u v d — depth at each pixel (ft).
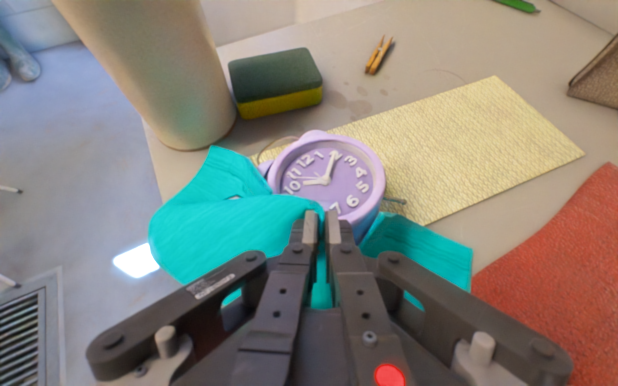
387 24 1.285
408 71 1.113
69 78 5.543
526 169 0.860
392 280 0.328
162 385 0.227
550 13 1.326
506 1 1.344
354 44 1.207
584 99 1.015
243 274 0.323
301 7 3.109
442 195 0.814
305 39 1.228
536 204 0.808
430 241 0.736
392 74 1.104
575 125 0.963
